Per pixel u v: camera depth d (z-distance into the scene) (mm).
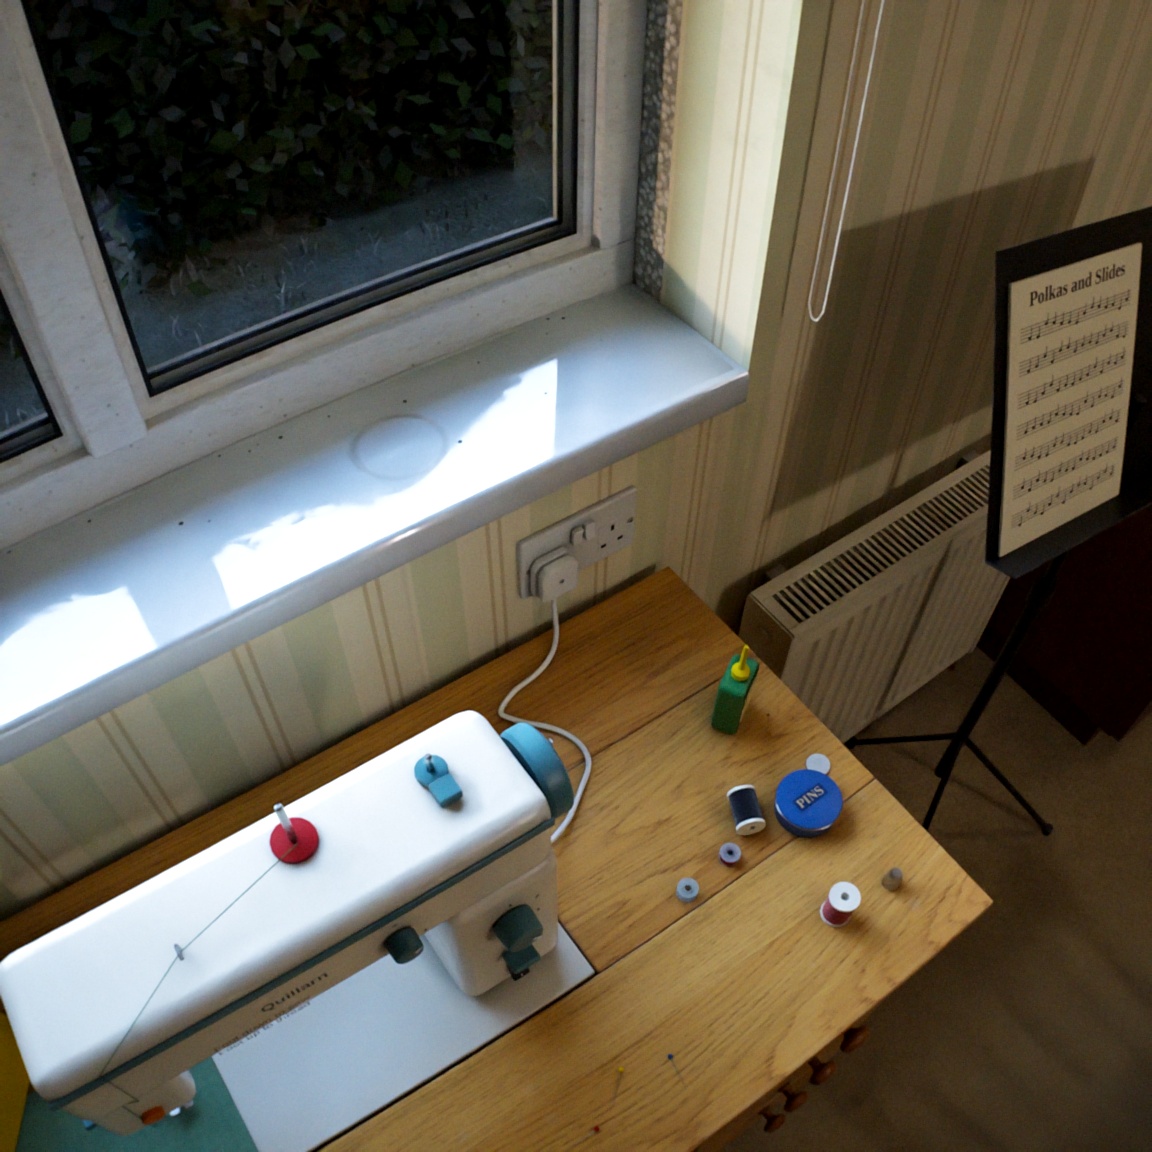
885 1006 1575
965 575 1558
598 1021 846
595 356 1071
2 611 840
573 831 967
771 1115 1239
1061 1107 1452
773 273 975
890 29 836
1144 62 1122
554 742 1032
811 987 865
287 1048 820
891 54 859
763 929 902
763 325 1022
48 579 865
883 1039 1538
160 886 636
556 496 1007
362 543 895
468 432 990
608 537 1092
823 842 959
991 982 1595
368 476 950
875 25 822
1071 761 1875
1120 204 1333
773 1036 836
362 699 1036
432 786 679
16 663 804
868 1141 1433
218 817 968
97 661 807
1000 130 1038
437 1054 822
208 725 918
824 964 879
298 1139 770
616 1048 831
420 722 1045
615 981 870
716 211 980
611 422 1002
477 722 727
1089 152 1185
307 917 626
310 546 892
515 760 712
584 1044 833
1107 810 1803
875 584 1328
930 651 1714
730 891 927
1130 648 1689
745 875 938
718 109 905
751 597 1313
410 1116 789
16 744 777
